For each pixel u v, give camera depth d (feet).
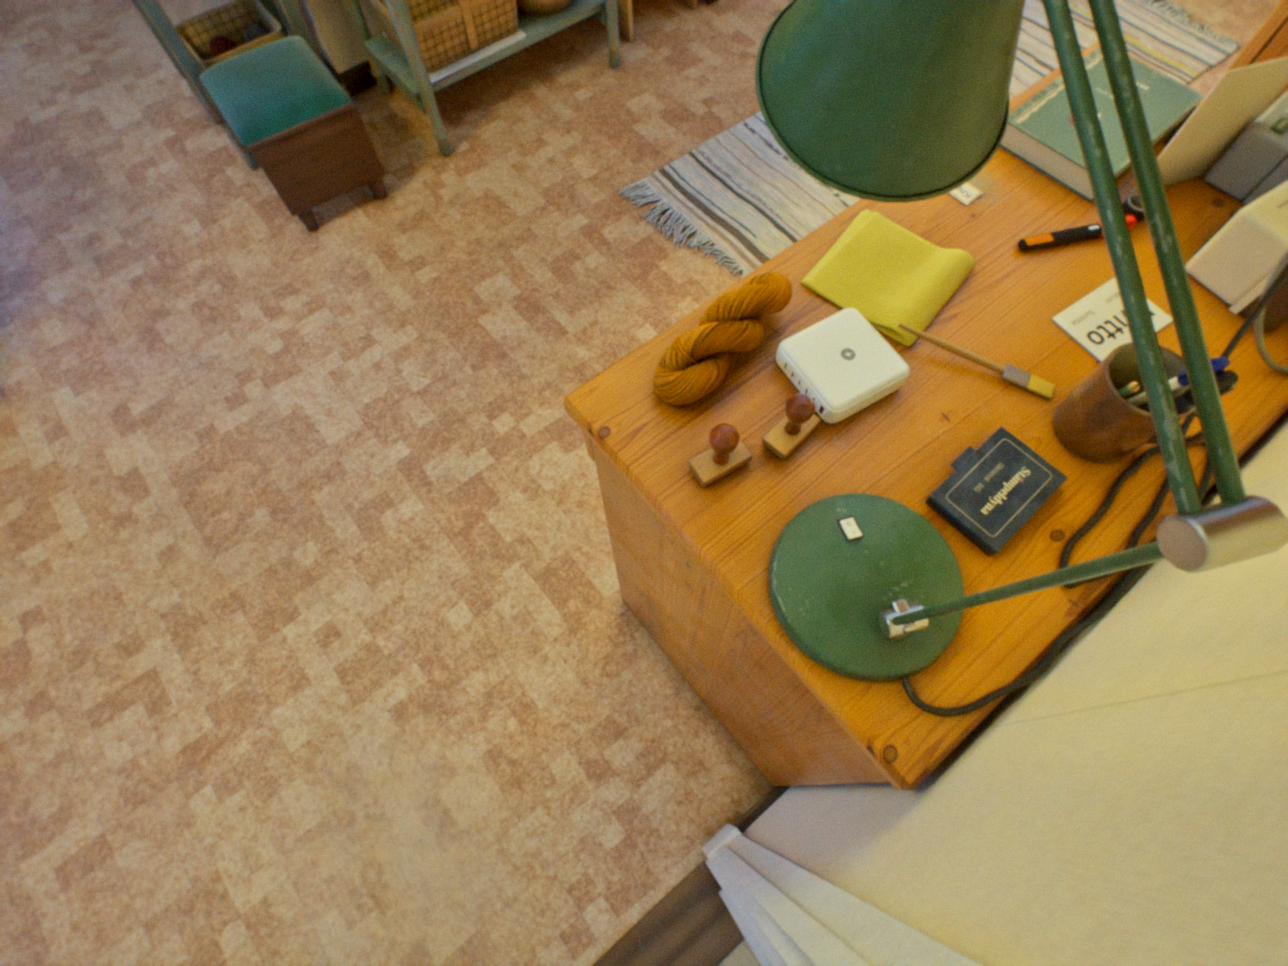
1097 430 1.982
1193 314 0.789
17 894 3.742
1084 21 6.909
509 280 5.565
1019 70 6.593
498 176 6.079
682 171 6.054
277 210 5.931
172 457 4.897
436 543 4.593
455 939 3.630
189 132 6.373
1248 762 0.854
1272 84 2.271
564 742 4.046
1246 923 0.647
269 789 3.954
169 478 4.825
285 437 4.958
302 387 5.142
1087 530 1.993
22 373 5.225
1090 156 0.794
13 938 3.654
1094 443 2.024
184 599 4.446
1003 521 1.970
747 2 7.139
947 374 2.252
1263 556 1.394
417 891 3.727
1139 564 0.878
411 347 5.289
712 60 6.739
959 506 1.991
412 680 4.209
